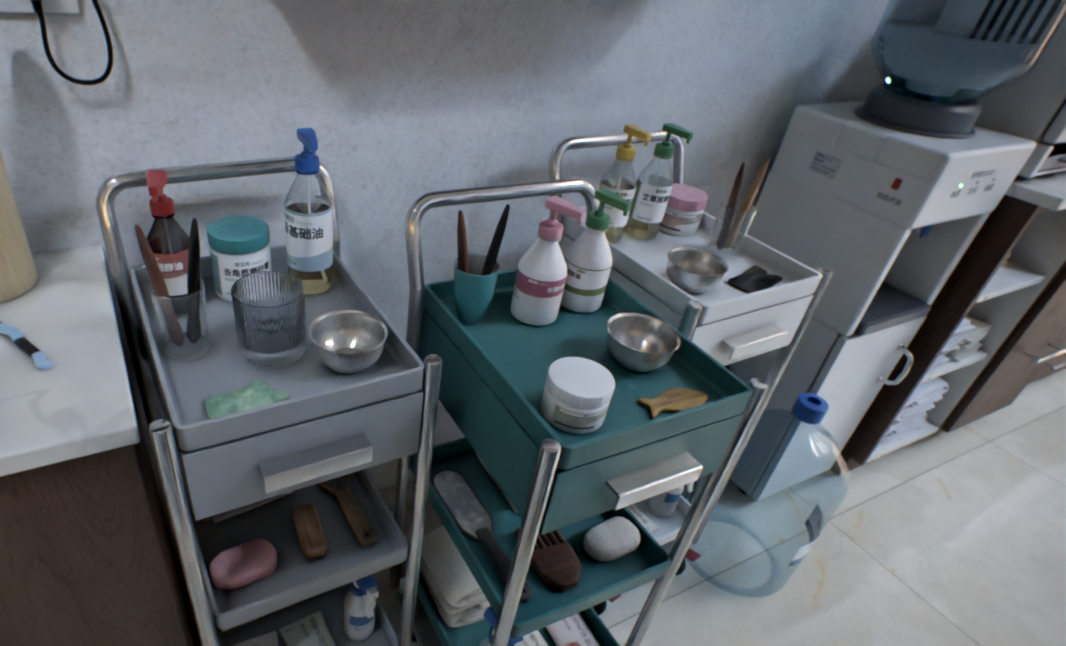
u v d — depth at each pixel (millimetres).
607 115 1226
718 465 849
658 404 777
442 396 928
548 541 997
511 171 1196
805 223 1412
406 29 960
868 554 1620
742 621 1431
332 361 750
